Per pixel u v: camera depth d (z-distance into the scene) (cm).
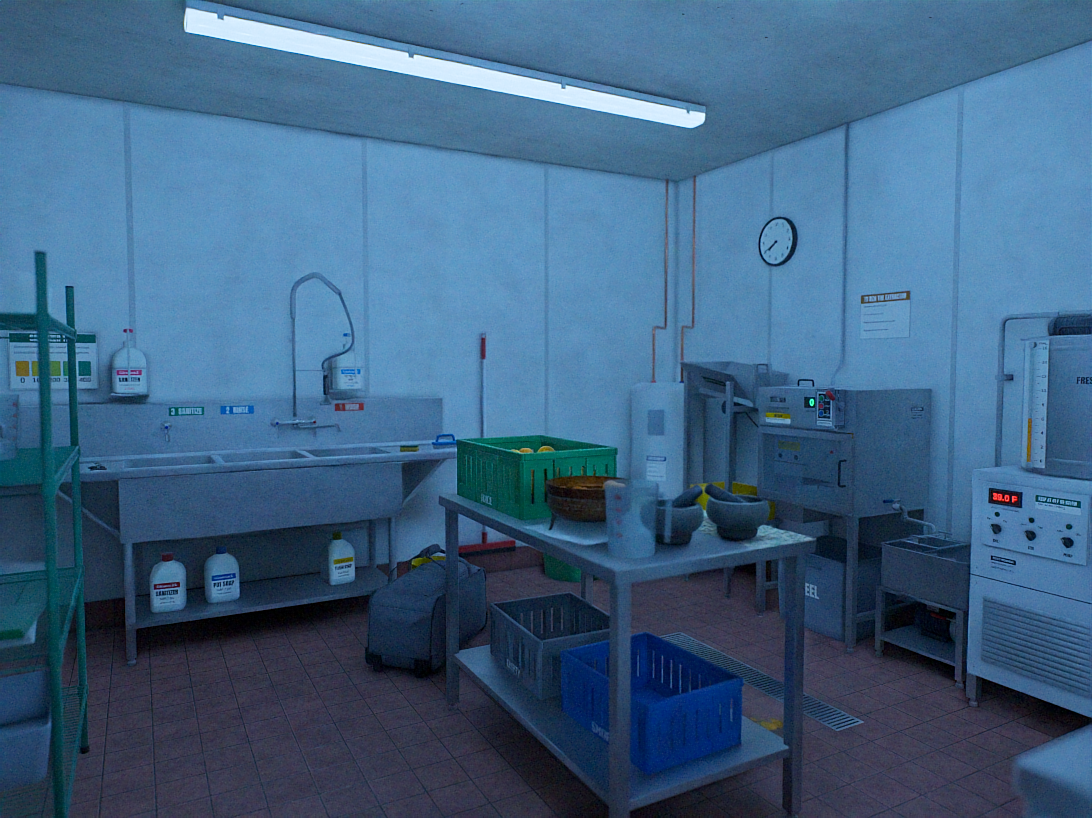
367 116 404.2
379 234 446.4
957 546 337.4
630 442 539.8
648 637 259.4
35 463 212.2
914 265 383.9
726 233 504.9
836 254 426.3
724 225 506.4
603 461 258.3
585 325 517.3
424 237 459.7
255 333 415.9
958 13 286.6
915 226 382.8
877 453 355.3
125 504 330.6
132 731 278.0
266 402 415.8
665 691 253.0
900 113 388.7
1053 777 86.5
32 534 370.9
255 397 417.4
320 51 300.0
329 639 371.5
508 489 252.1
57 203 369.7
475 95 373.0
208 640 370.2
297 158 422.3
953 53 323.3
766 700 303.4
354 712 293.1
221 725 282.6
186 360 400.1
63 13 286.0
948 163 366.5
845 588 364.0
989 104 348.3
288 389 425.6
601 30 300.8
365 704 300.1
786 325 460.4
